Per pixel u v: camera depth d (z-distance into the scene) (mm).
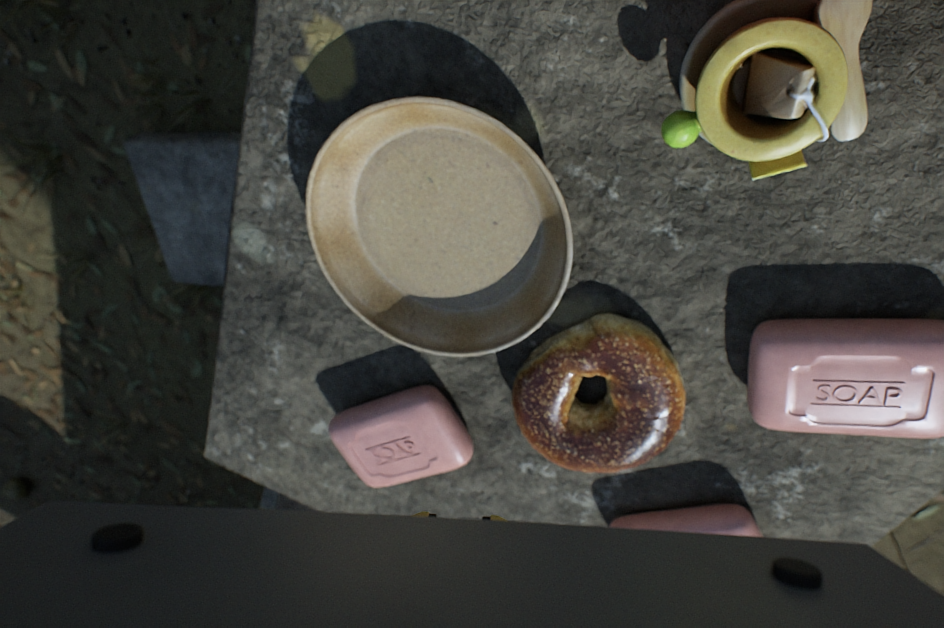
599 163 324
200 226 1256
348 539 95
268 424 496
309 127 358
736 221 320
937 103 274
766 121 273
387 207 365
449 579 84
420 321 390
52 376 1747
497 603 79
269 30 336
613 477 427
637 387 356
